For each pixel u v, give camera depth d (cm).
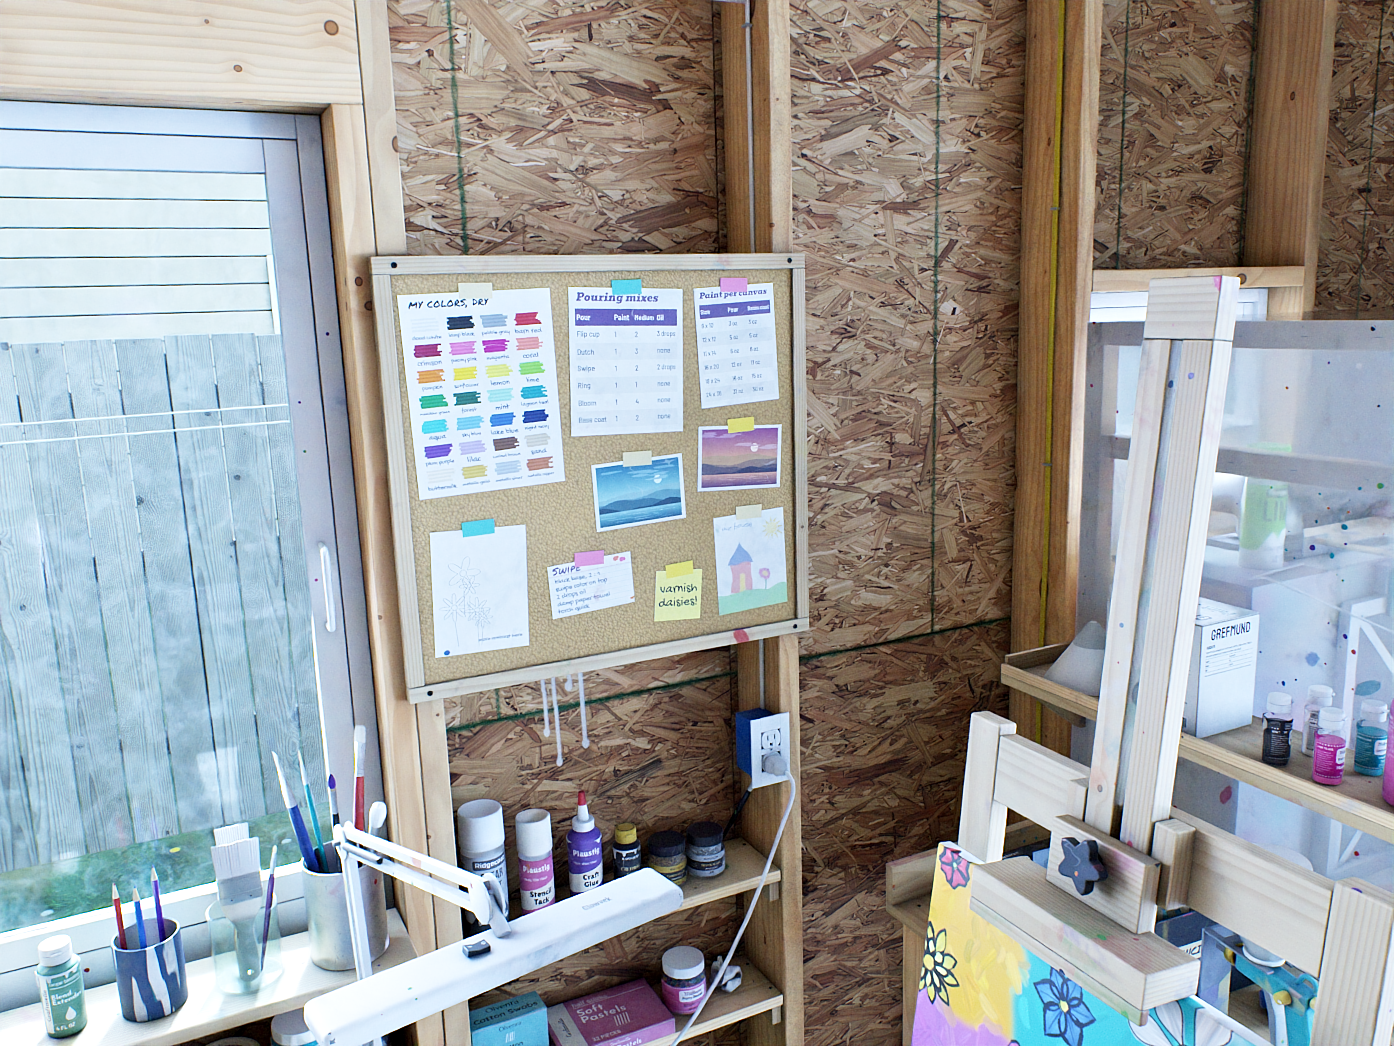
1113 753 95.5
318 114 138.3
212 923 148.1
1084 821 99.1
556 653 154.5
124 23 120.3
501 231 156.7
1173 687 90.6
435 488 142.8
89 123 127.0
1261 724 160.6
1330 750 139.1
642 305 151.8
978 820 114.7
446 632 146.6
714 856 178.1
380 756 155.5
